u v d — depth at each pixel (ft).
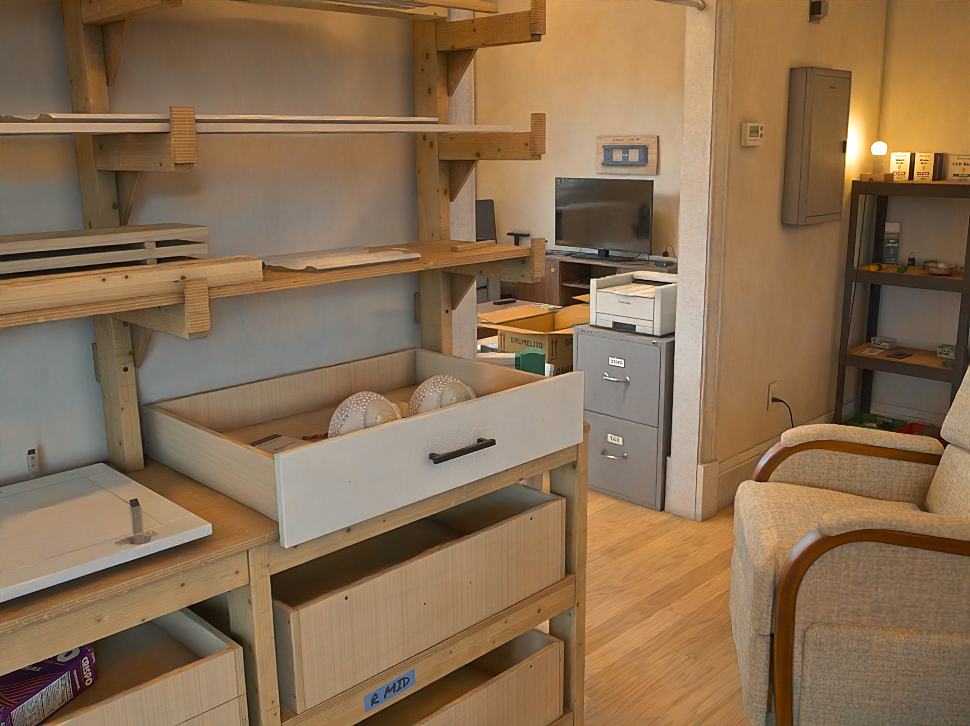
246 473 5.415
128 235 5.322
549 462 6.812
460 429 5.947
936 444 8.620
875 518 6.735
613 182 23.659
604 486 13.028
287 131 5.412
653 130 23.812
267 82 6.761
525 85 26.600
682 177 11.365
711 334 11.620
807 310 13.504
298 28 6.871
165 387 6.565
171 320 5.241
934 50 13.550
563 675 7.550
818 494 8.484
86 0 5.343
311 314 7.354
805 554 6.877
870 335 14.903
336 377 7.374
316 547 5.398
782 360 13.185
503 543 6.598
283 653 5.482
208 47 6.396
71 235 5.193
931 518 6.717
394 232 7.822
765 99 11.761
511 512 7.419
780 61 11.883
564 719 7.455
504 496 7.445
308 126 5.506
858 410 15.283
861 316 14.912
